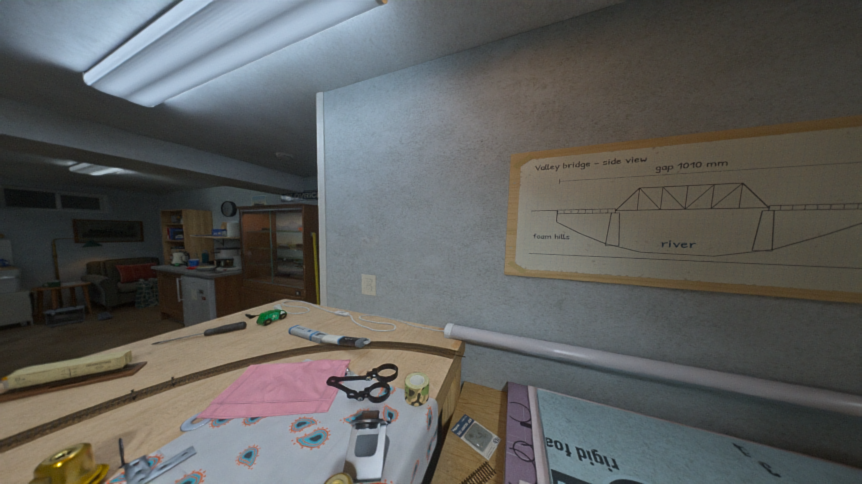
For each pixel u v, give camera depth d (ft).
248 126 3.929
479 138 2.223
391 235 2.694
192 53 2.106
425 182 2.477
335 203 2.990
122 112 3.511
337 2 1.616
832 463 1.449
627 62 1.756
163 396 1.438
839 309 1.448
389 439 1.149
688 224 1.675
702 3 1.579
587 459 1.384
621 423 1.651
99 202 10.416
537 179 2.036
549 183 2.002
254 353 1.952
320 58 2.352
